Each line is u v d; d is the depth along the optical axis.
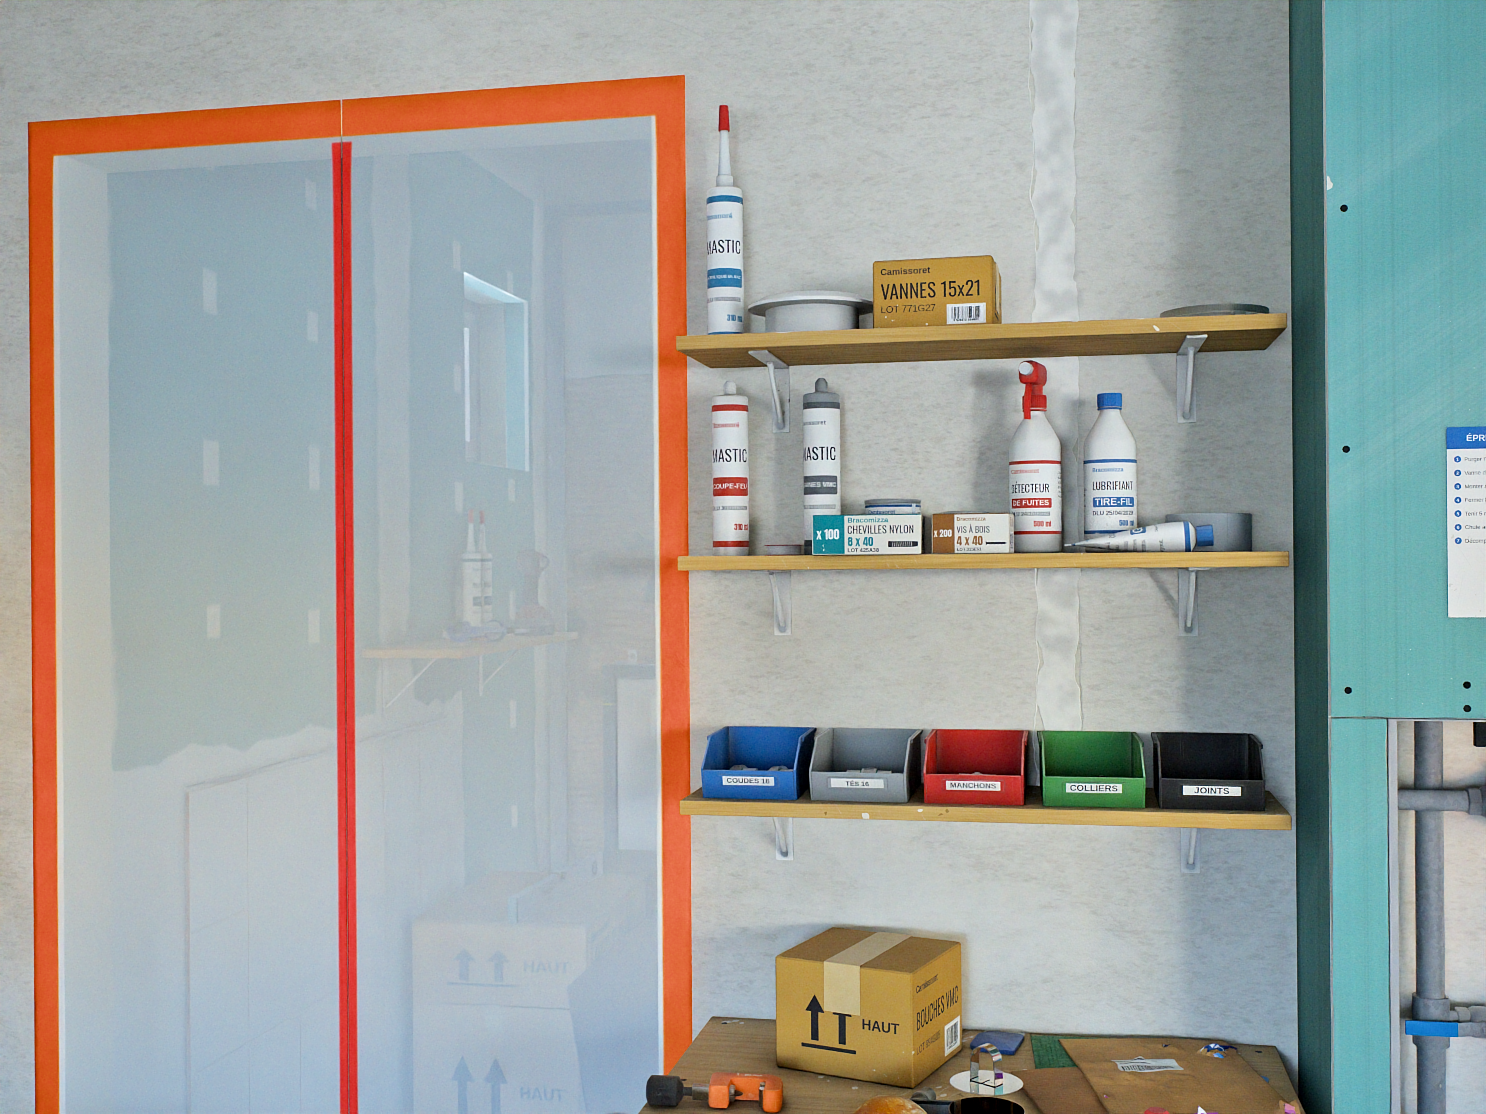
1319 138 1.783
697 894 2.171
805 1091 1.853
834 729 2.118
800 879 2.142
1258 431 2.021
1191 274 2.038
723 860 2.164
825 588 2.135
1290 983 2.013
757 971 2.154
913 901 2.111
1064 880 2.070
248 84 2.309
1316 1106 1.862
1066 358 2.069
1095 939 2.062
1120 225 2.056
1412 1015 1.921
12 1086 2.388
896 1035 1.863
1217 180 2.031
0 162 2.393
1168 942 2.043
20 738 2.385
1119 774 2.042
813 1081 1.888
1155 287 2.047
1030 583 2.079
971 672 2.095
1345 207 1.739
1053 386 2.073
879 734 2.105
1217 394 2.031
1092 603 2.063
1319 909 1.828
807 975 1.919
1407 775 1.984
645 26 2.186
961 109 2.098
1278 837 2.016
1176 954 2.041
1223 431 2.029
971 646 2.095
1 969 2.392
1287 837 2.013
